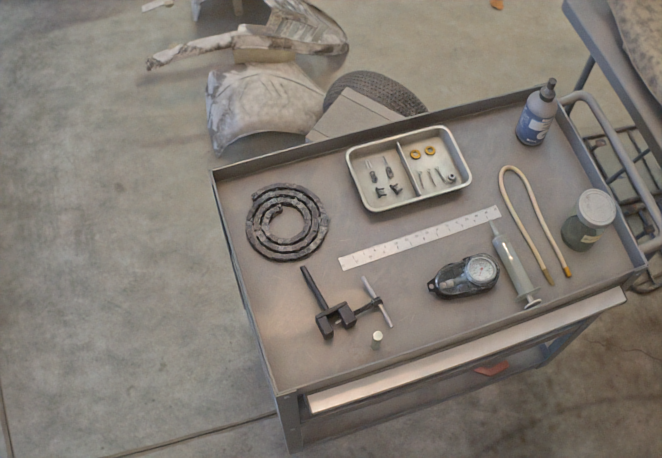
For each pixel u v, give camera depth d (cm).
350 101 178.5
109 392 182.0
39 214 206.3
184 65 233.4
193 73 231.9
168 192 210.7
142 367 185.6
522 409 182.4
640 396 183.7
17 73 232.2
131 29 241.3
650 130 136.1
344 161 129.8
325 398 110.4
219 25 242.2
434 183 127.4
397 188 127.3
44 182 211.6
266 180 127.6
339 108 177.4
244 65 210.8
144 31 240.8
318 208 124.8
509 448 177.4
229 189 126.6
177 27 241.7
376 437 178.7
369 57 236.3
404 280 119.3
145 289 196.1
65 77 231.1
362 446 177.5
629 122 227.5
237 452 176.0
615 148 129.1
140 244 202.5
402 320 116.0
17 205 207.6
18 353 185.7
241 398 182.7
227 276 198.7
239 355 188.2
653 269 202.2
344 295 117.8
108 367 185.2
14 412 177.7
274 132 221.3
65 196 209.4
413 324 115.7
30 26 242.9
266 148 218.5
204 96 227.4
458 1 250.5
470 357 113.9
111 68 232.8
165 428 178.2
